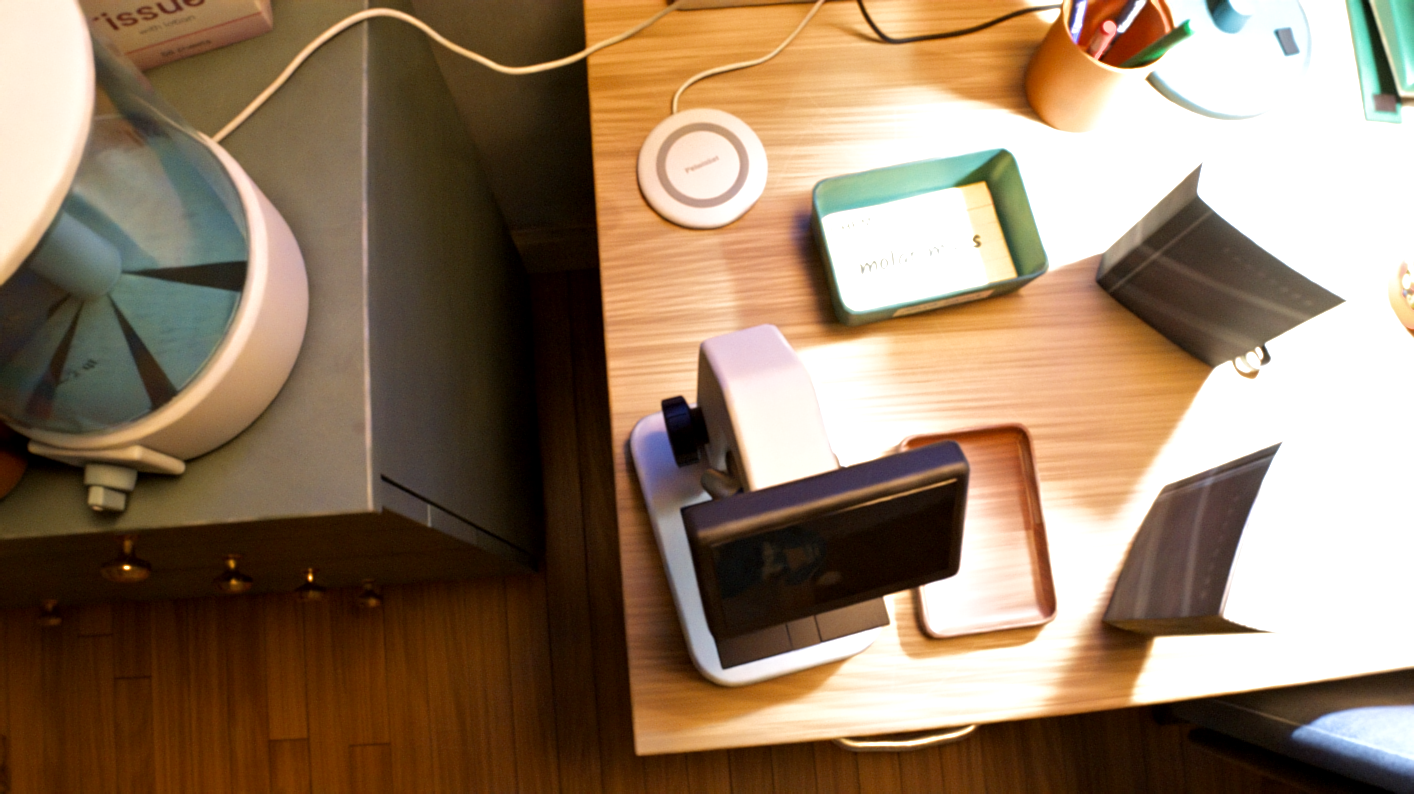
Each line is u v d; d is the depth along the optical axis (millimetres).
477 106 1079
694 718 716
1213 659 724
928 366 761
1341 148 796
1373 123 800
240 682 1438
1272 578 560
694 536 394
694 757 1424
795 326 766
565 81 1046
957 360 762
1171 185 788
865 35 809
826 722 716
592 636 1453
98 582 1066
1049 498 744
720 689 720
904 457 403
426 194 866
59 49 364
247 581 877
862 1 769
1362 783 709
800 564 416
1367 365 763
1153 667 723
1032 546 735
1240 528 569
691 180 775
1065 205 784
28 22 364
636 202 783
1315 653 724
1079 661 724
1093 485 746
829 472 404
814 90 800
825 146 791
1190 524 648
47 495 601
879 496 398
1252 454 611
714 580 412
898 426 753
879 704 718
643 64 803
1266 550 562
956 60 805
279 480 603
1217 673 722
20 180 354
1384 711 726
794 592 429
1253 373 762
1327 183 790
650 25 809
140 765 1415
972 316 768
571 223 1402
